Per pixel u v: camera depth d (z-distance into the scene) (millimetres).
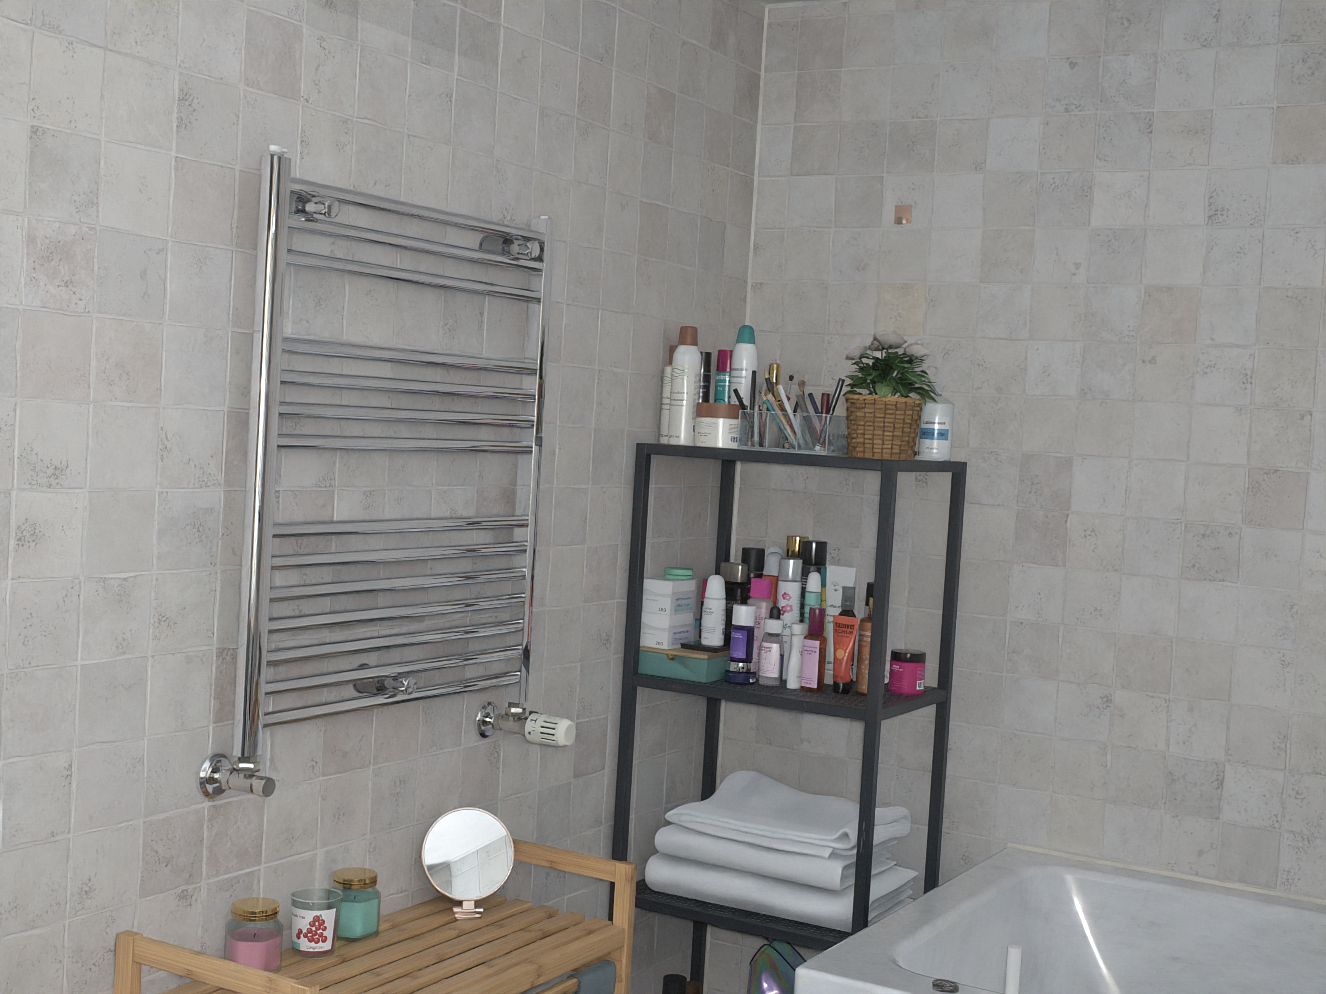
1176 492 3047
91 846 2088
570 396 2935
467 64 2618
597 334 2994
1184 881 3018
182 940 2232
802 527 3419
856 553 3360
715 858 3090
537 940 2667
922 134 3283
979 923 2810
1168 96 3048
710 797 3304
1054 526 3159
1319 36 2919
